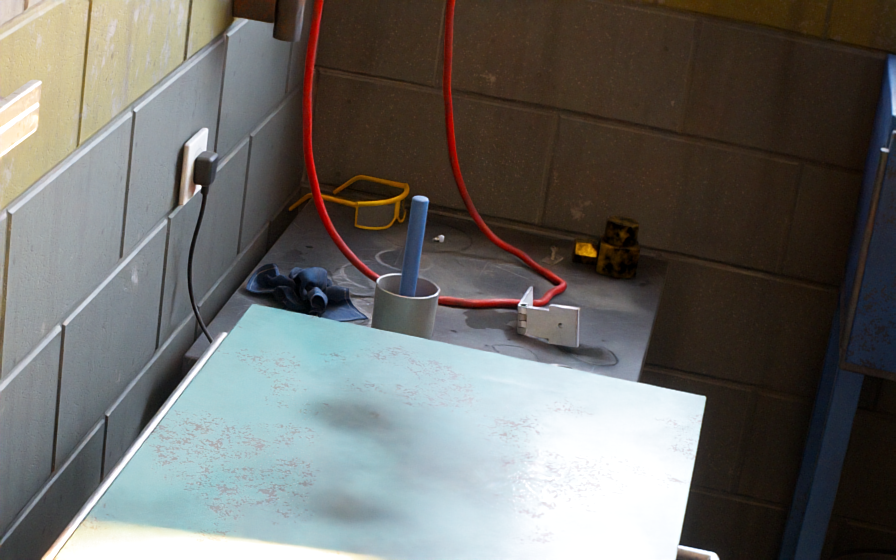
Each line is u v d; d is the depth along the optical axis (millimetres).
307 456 2300
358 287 3134
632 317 3141
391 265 3231
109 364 2619
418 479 2277
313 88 3474
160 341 2840
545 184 3434
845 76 3225
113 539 2087
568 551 2160
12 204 2152
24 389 2304
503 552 2144
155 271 2741
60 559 2040
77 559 2043
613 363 2971
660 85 3316
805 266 3359
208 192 2789
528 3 3326
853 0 3177
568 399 2511
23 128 1381
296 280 3039
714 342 3449
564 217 3443
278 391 2447
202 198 2793
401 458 2319
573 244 3408
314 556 2098
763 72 3261
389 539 2146
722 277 3405
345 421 2391
